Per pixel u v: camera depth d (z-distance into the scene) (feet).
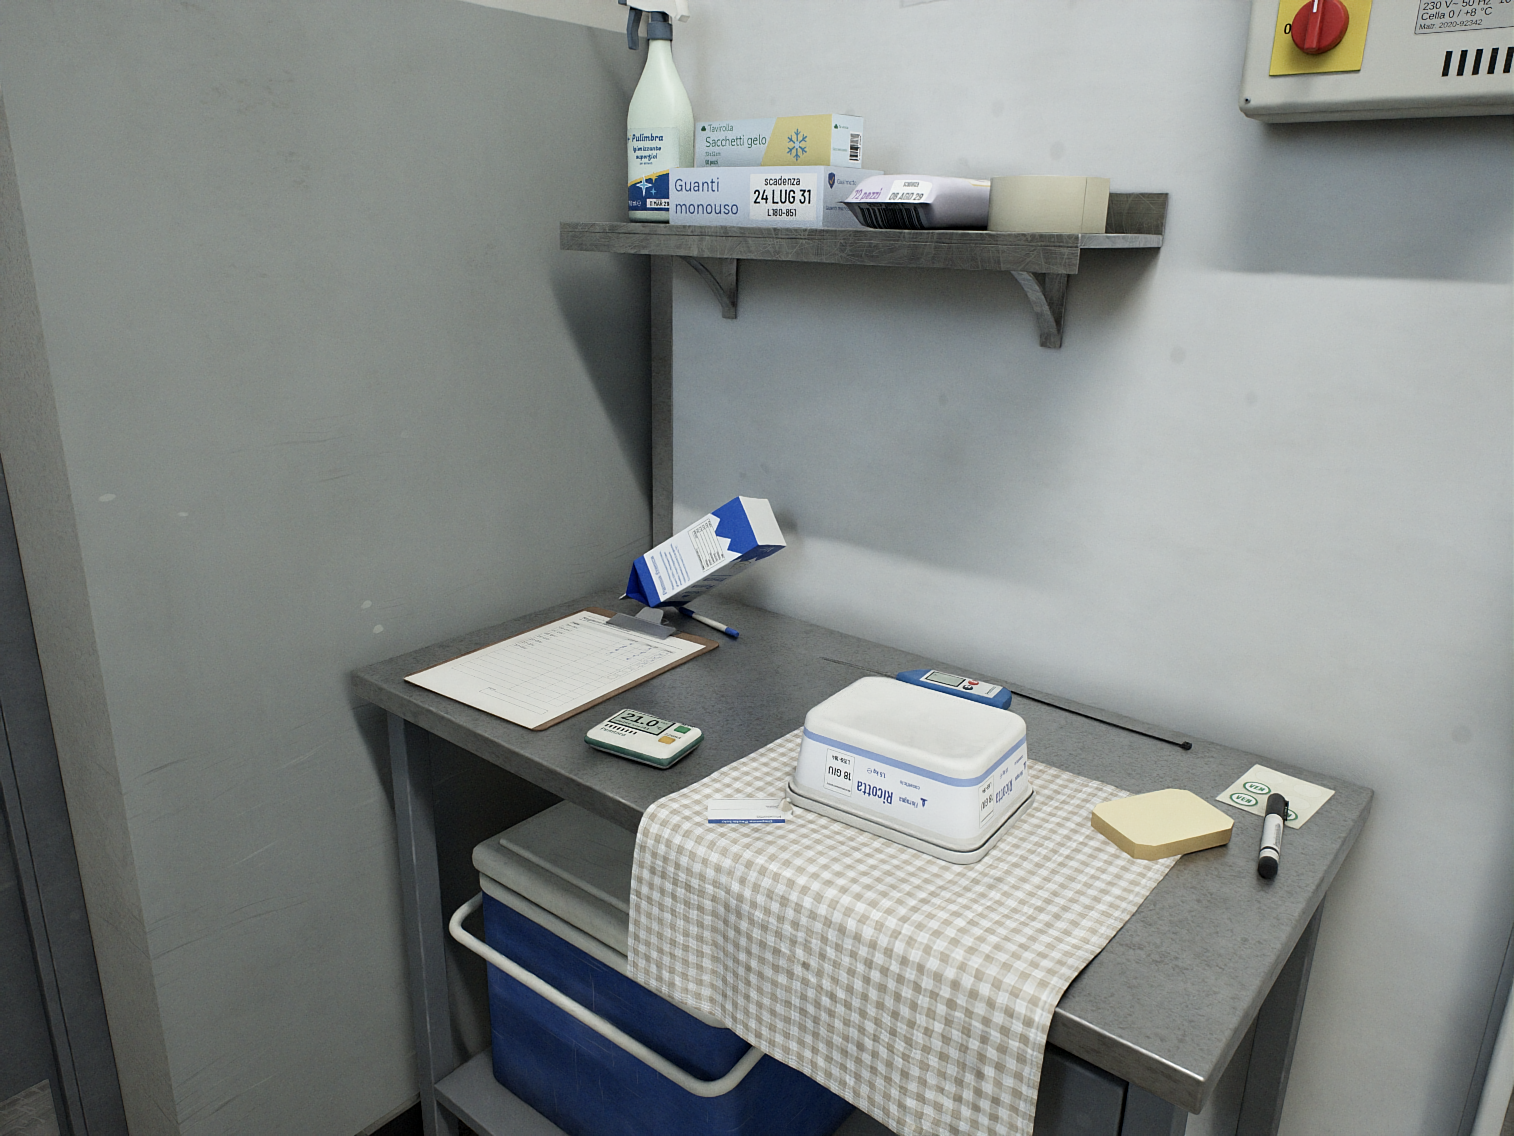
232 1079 4.316
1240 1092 4.087
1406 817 3.508
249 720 4.059
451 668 4.237
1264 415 3.516
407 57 4.004
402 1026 4.936
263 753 4.130
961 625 4.421
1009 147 3.860
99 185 3.323
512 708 3.903
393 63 3.967
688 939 3.166
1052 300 3.865
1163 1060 2.330
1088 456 3.923
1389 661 3.440
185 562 3.757
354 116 3.895
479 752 3.770
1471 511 3.211
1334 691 3.564
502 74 4.326
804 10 4.264
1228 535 3.671
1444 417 3.203
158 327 3.535
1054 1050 2.642
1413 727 3.437
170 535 3.699
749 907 2.985
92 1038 4.450
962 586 4.378
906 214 3.523
